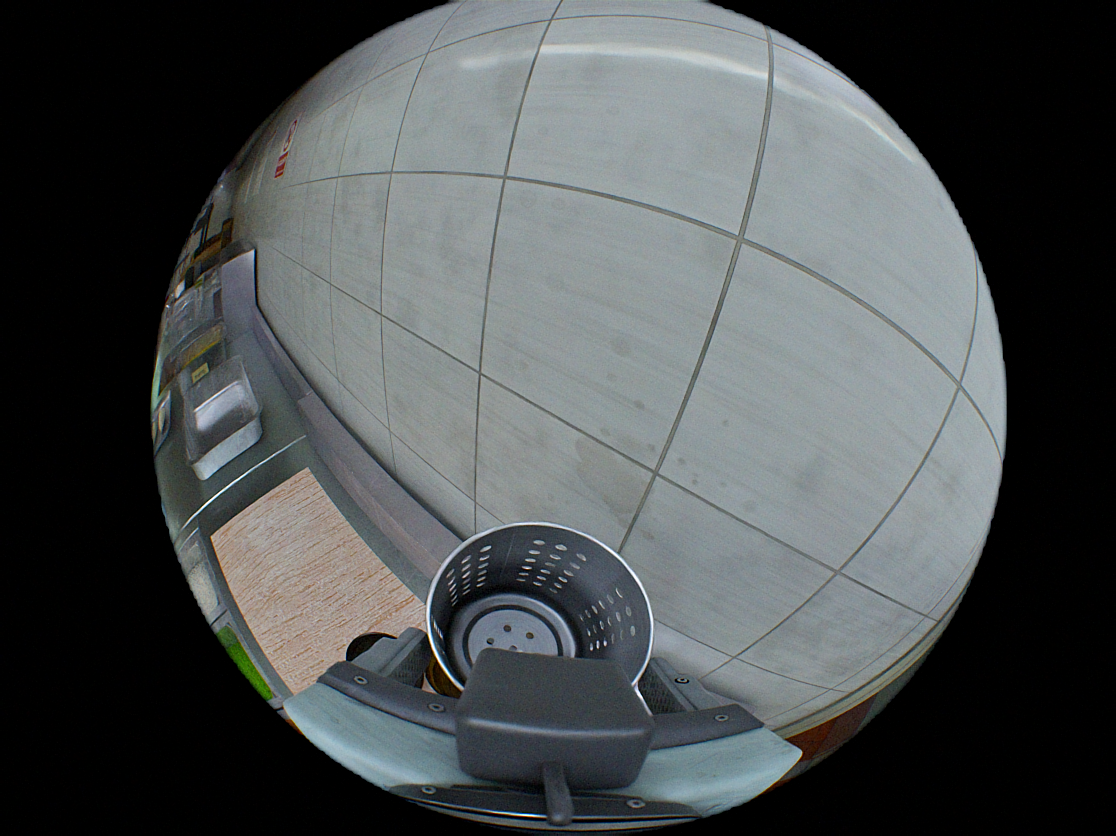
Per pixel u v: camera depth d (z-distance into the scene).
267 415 0.591
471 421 0.335
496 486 0.354
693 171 0.159
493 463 0.341
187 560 0.227
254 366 0.698
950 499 0.126
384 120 0.249
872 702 0.583
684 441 0.228
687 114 0.143
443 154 0.234
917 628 0.148
